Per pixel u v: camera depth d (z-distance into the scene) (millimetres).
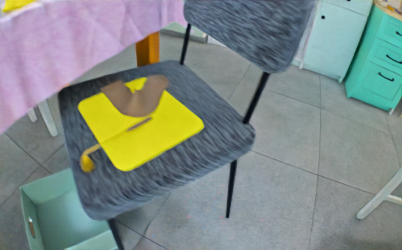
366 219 830
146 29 690
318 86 1697
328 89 1681
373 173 1043
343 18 1486
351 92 1582
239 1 509
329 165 1079
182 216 833
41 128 1095
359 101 1600
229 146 513
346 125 1348
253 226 819
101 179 413
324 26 1591
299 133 1253
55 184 766
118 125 527
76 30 448
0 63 305
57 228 703
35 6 334
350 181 1001
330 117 1398
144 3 636
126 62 1707
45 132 1078
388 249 698
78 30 454
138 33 658
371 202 772
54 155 975
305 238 779
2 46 298
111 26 540
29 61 364
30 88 386
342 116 1422
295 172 1036
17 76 346
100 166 436
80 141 480
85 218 758
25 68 361
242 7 505
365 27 1514
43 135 1060
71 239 684
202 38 2067
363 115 1457
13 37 315
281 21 429
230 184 694
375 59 1347
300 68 1893
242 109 1377
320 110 1451
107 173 426
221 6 561
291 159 1099
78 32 456
